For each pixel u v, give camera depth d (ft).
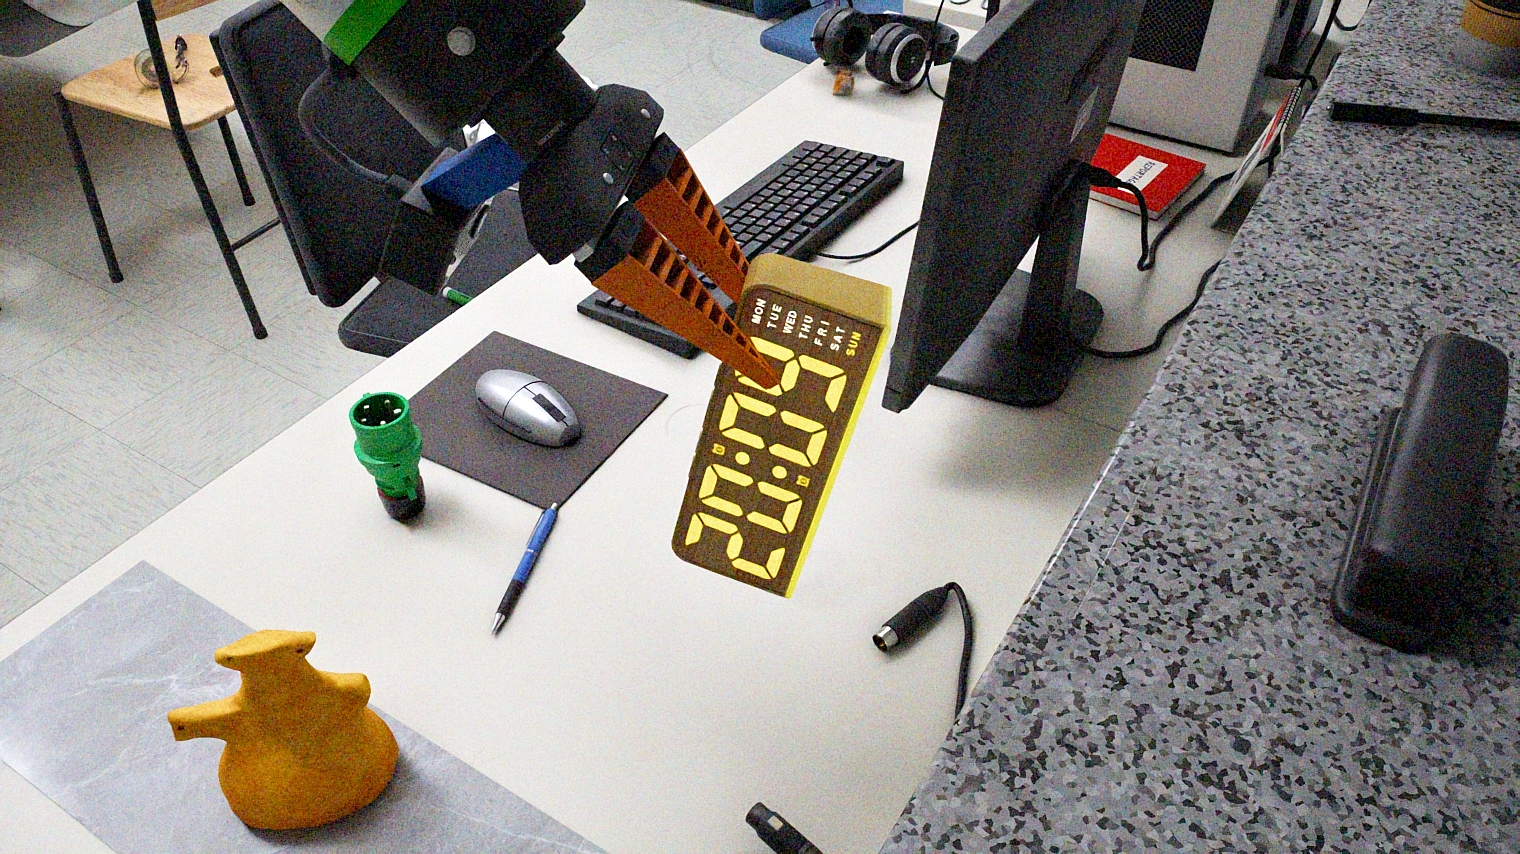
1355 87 2.674
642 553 3.028
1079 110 3.200
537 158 1.764
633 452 3.331
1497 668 1.402
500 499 3.182
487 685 2.705
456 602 2.898
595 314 3.810
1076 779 1.284
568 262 4.105
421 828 2.422
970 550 3.039
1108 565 1.530
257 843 2.395
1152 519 1.596
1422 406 1.498
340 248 5.410
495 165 1.819
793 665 2.751
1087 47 2.942
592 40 11.883
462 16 1.571
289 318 8.092
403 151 5.783
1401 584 1.379
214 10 12.483
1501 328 1.944
